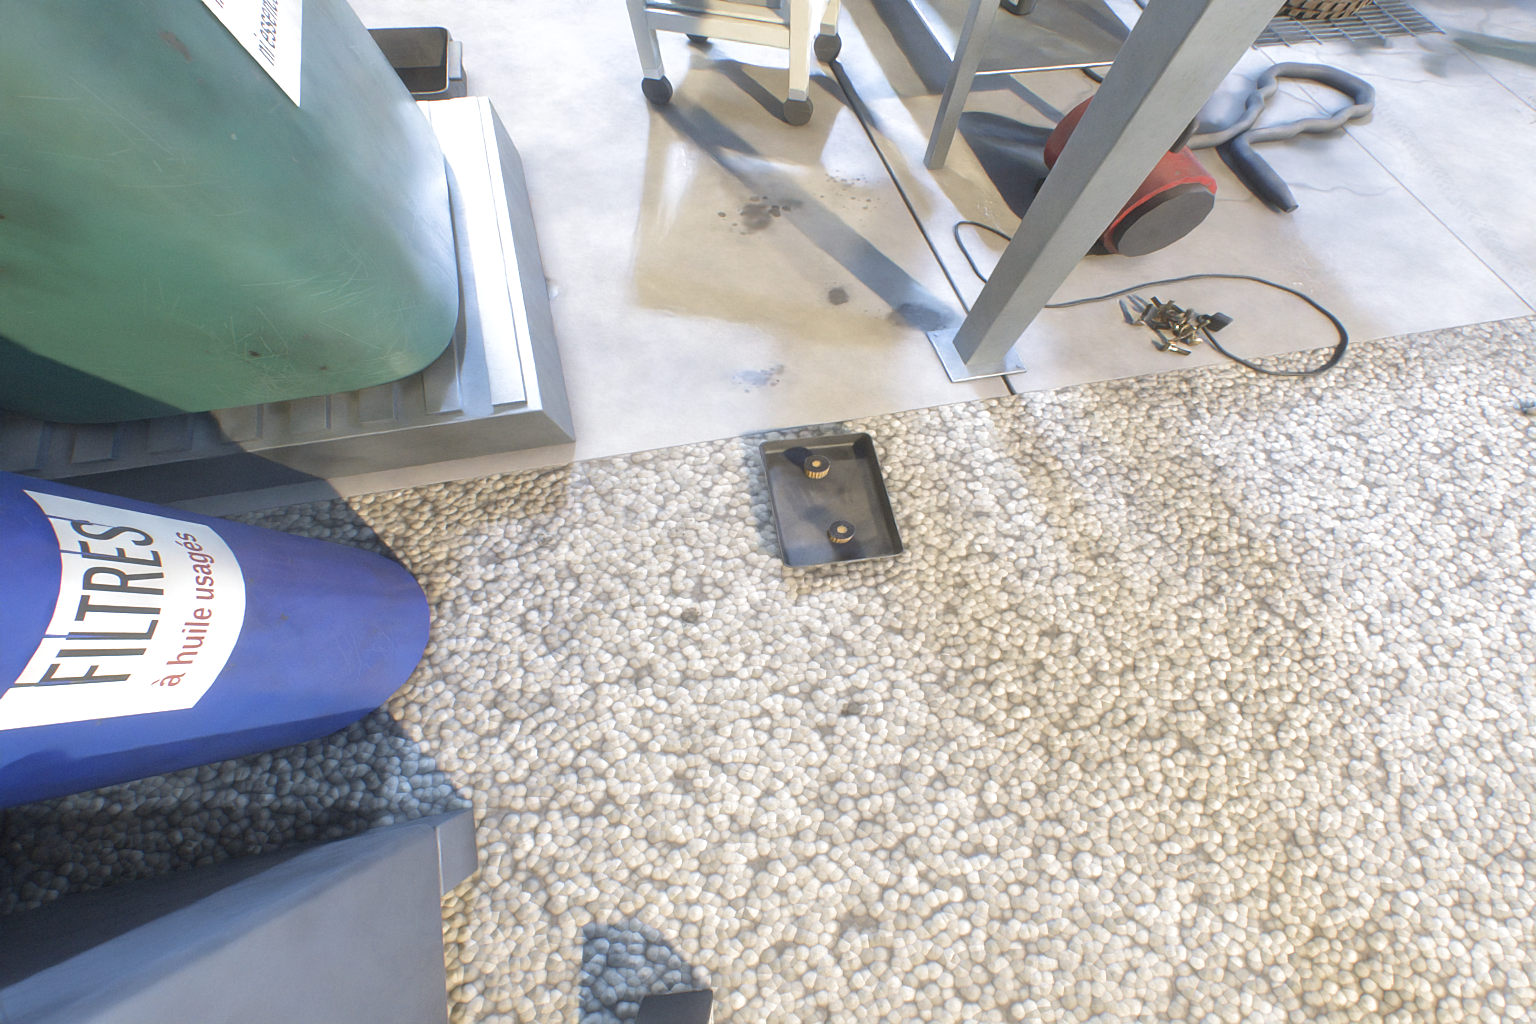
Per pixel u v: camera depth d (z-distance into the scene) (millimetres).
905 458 947
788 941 677
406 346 726
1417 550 919
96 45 384
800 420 967
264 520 857
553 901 683
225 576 515
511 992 647
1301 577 892
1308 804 761
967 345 986
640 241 1116
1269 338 1085
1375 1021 670
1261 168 1230
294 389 720
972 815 739
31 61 364
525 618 815
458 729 754
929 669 811
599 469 915
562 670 789
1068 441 974
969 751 770
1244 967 686
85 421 708
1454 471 983
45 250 466
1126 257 1155
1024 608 853
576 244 1105
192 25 447
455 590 827
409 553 846
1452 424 1023
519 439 878
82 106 392
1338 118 1316
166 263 505
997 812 741
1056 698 802
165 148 438
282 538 647
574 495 895
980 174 1237
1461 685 834
